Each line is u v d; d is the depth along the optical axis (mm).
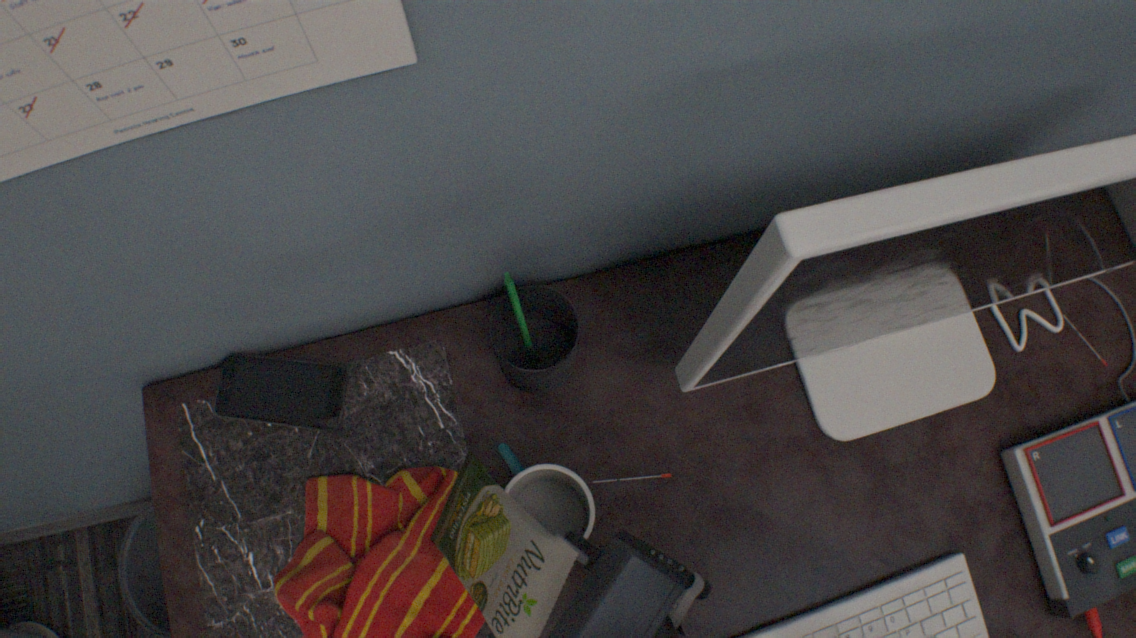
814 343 563
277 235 527
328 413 698
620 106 486
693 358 554
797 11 428
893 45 490
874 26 461
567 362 657
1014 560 674
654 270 766
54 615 1332
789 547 681
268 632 653
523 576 409
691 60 454
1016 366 735
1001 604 661
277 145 424
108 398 750
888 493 696
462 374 732
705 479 701
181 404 721
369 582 637
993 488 696
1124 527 644
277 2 313
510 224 618
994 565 673
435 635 652
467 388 728
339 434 711
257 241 527
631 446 711
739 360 544
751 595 668
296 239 541
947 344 730
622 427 717
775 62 479
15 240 427
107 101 336
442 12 358
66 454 907
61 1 271
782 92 519
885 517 689
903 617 640
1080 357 738
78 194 406
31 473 949
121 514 1385
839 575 672
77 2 274
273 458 704
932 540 681
